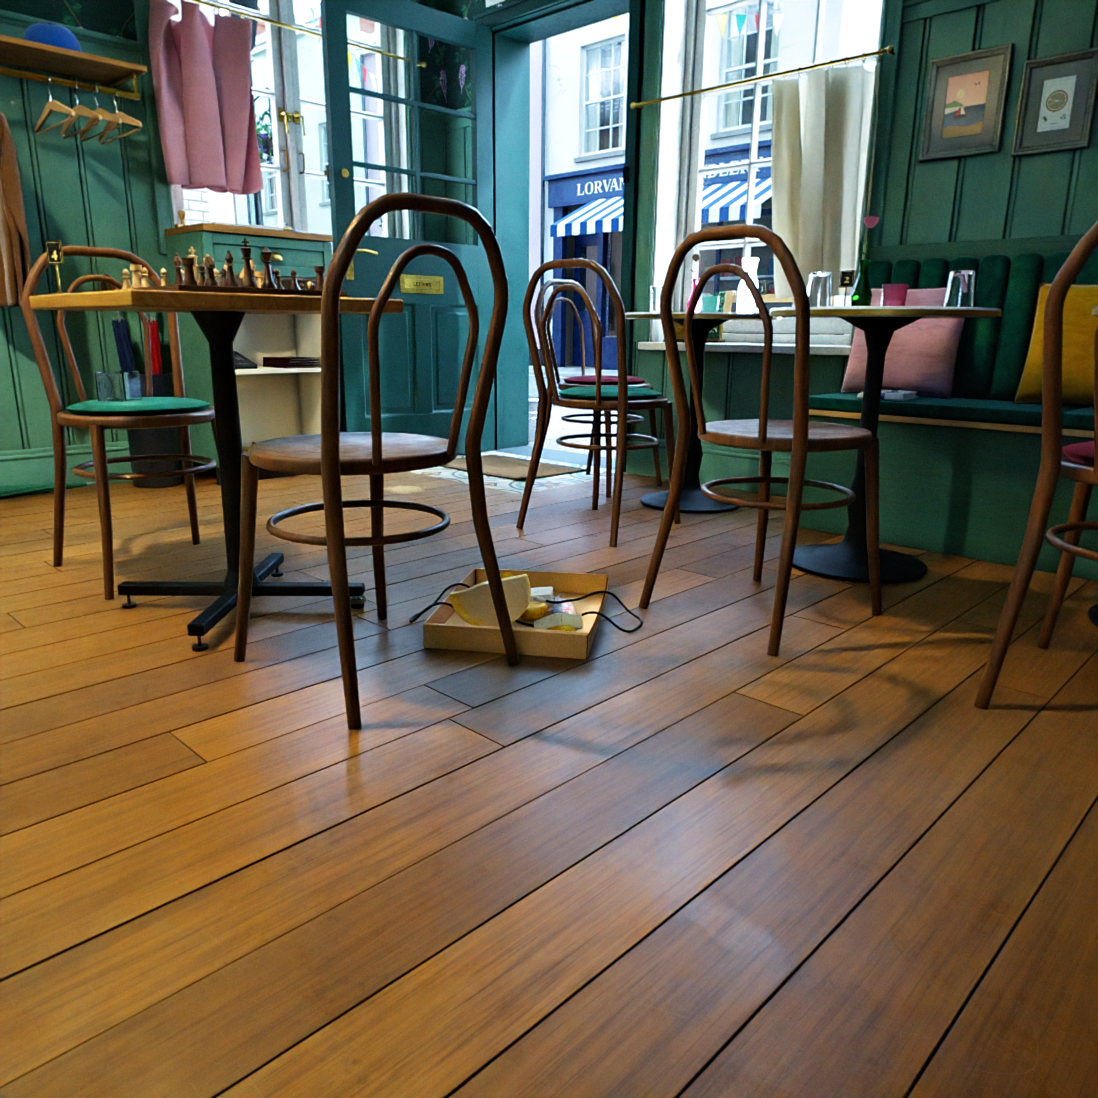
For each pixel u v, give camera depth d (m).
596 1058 0.810
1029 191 2.764
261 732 1.455
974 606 2.165
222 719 1.502
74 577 2.335
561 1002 0.877
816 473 2.922
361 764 1.350
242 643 1.745
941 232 2.971
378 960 0.932
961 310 2.077
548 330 3.648
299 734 1.448
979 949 0.958
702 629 1.974
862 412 2.421
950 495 2.624
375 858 1.113
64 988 0.891
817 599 2.202
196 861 1.102
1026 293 2.733
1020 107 2.718
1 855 1.111
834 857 1.123
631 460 4.102
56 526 2.388
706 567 2.491
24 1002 0.872
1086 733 1.478
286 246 3.663
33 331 2.248
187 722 1.487
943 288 2.848
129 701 1.570
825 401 2.836
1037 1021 0.858
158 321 3.749
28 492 3.412
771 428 2.035
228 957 0.937
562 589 2.229
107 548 2.125
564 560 2.553
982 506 2.564
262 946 0.956
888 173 3.059
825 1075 0.794
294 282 1.885
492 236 1.494
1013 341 2.773
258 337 4.003
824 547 2.567
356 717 1.464
